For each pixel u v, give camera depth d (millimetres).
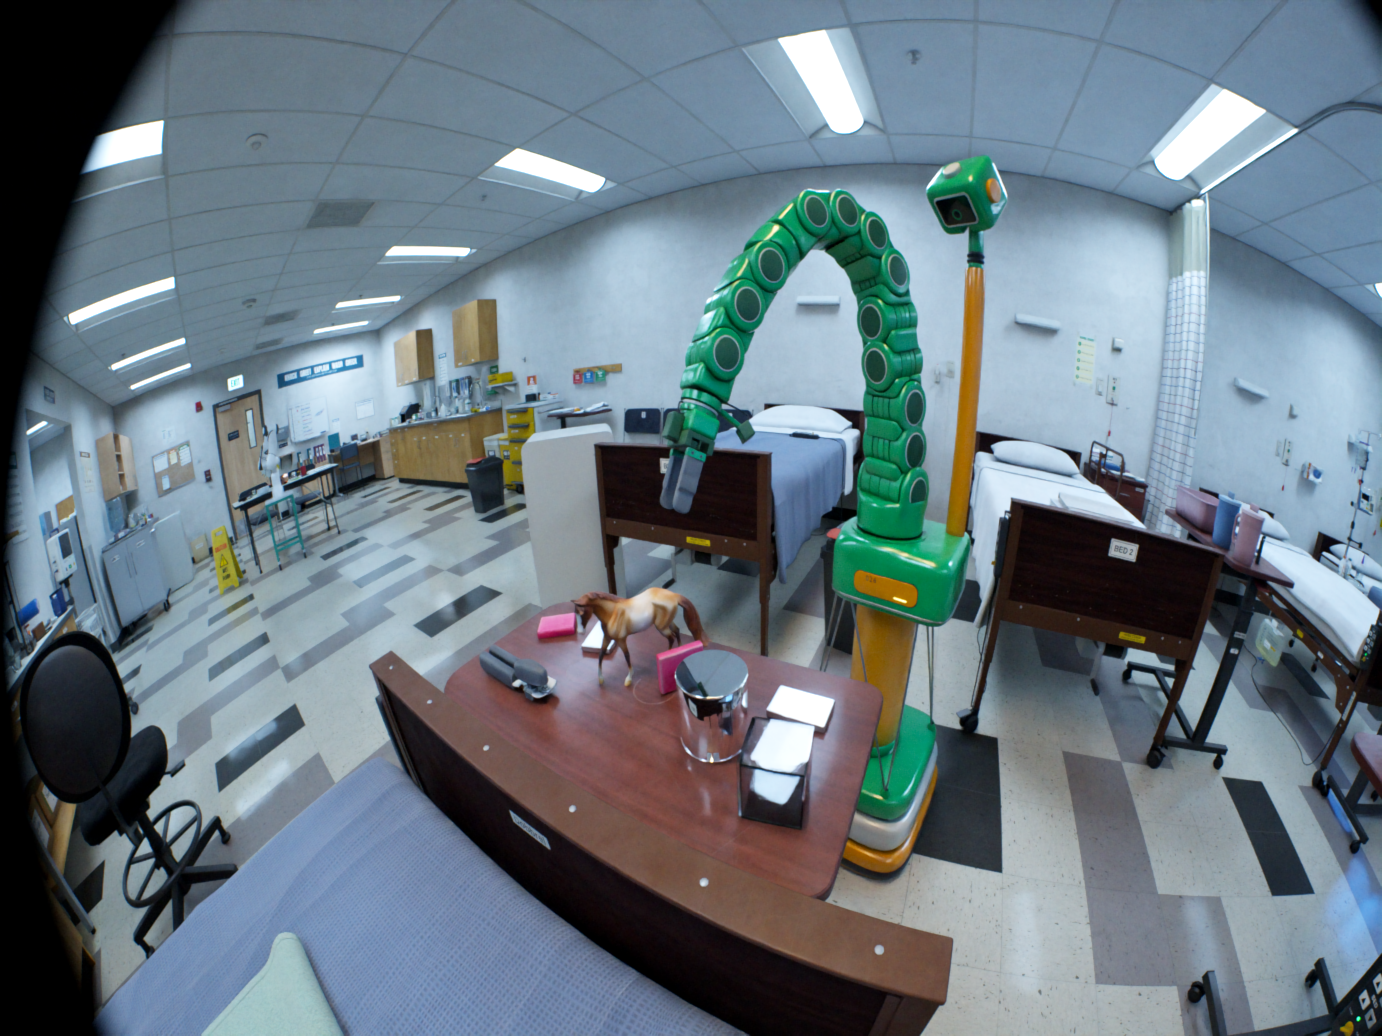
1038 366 2953
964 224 788
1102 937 892
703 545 1928
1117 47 910
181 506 2915
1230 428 2318
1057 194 2418
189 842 625
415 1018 267
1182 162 1423
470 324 4693
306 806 1053
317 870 353
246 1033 133
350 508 5022
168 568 2280
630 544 3454
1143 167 1723
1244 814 1059
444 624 2316
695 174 3201
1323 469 1825
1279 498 2206
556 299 4448
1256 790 1128
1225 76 649
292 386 4756
